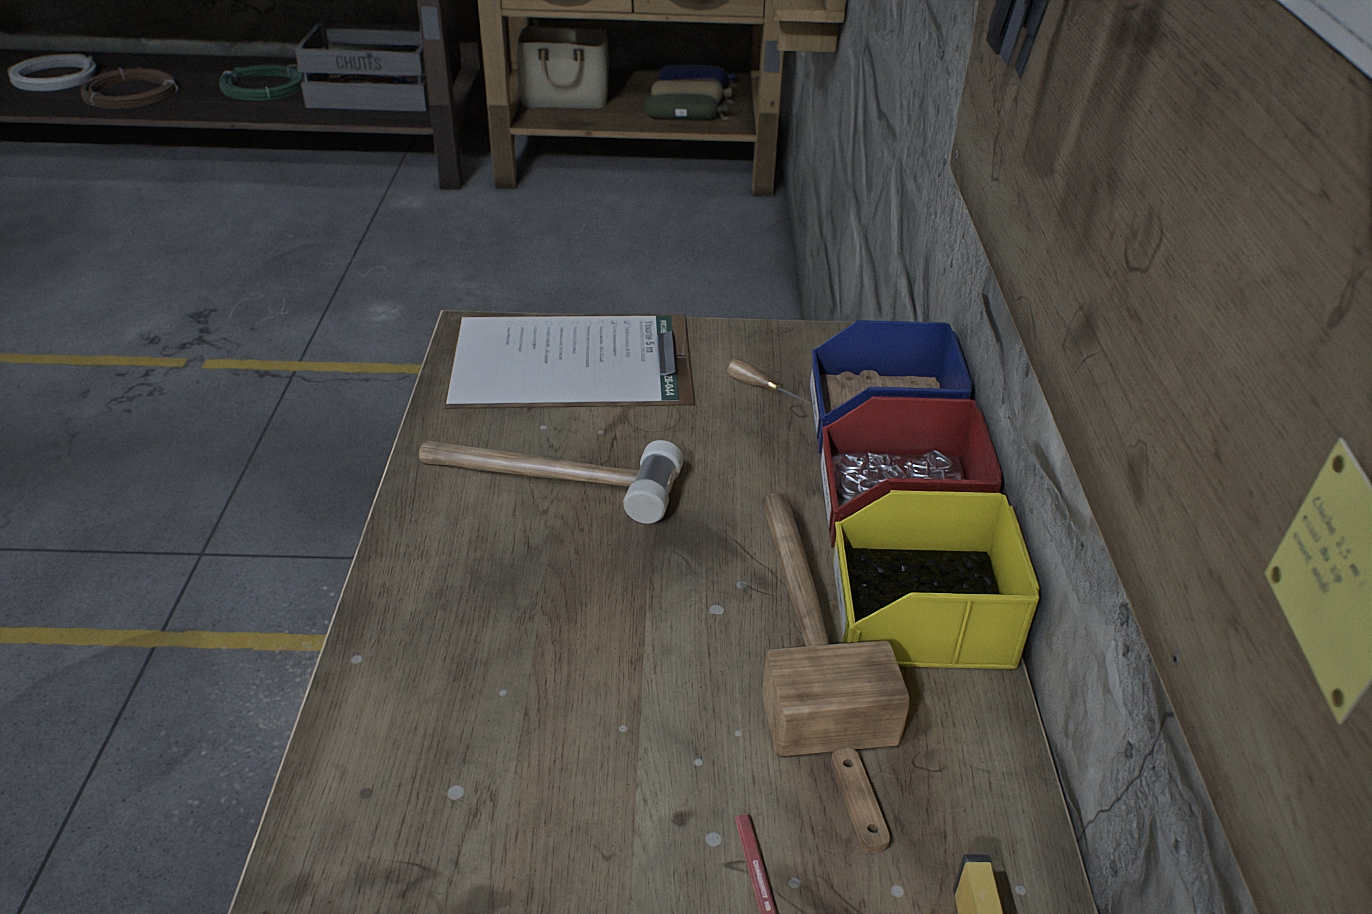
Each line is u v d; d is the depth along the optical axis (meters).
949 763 1.023
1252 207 0.656
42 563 2.437
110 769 2.031
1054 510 1.051
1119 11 0.869
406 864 0.929
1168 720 0.797
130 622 2.310
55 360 3.046
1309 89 0.599
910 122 1.783
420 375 1.486
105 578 2.407
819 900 0.914
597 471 1.292
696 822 0.967
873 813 0.965
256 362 3.065
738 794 0.991
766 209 3.887
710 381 1.494
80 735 2.087
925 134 1.668
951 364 1.406
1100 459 0.883
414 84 4.086
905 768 1.017
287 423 2.854
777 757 1.023
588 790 0.990
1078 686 0.977
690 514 1.282
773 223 3.804
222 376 3.009
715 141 4.337
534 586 1.185
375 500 1.287
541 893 0.912
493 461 1.311
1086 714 0.956
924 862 0.943
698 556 1.228
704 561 1.222
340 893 0.907
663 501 1.246
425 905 0.901
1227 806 0.667
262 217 3.737
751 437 1.400
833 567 1.220
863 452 1.346
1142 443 0.804
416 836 0.949
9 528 2.521
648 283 3.462
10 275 3.395
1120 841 0.877
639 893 0.914
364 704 1.057
